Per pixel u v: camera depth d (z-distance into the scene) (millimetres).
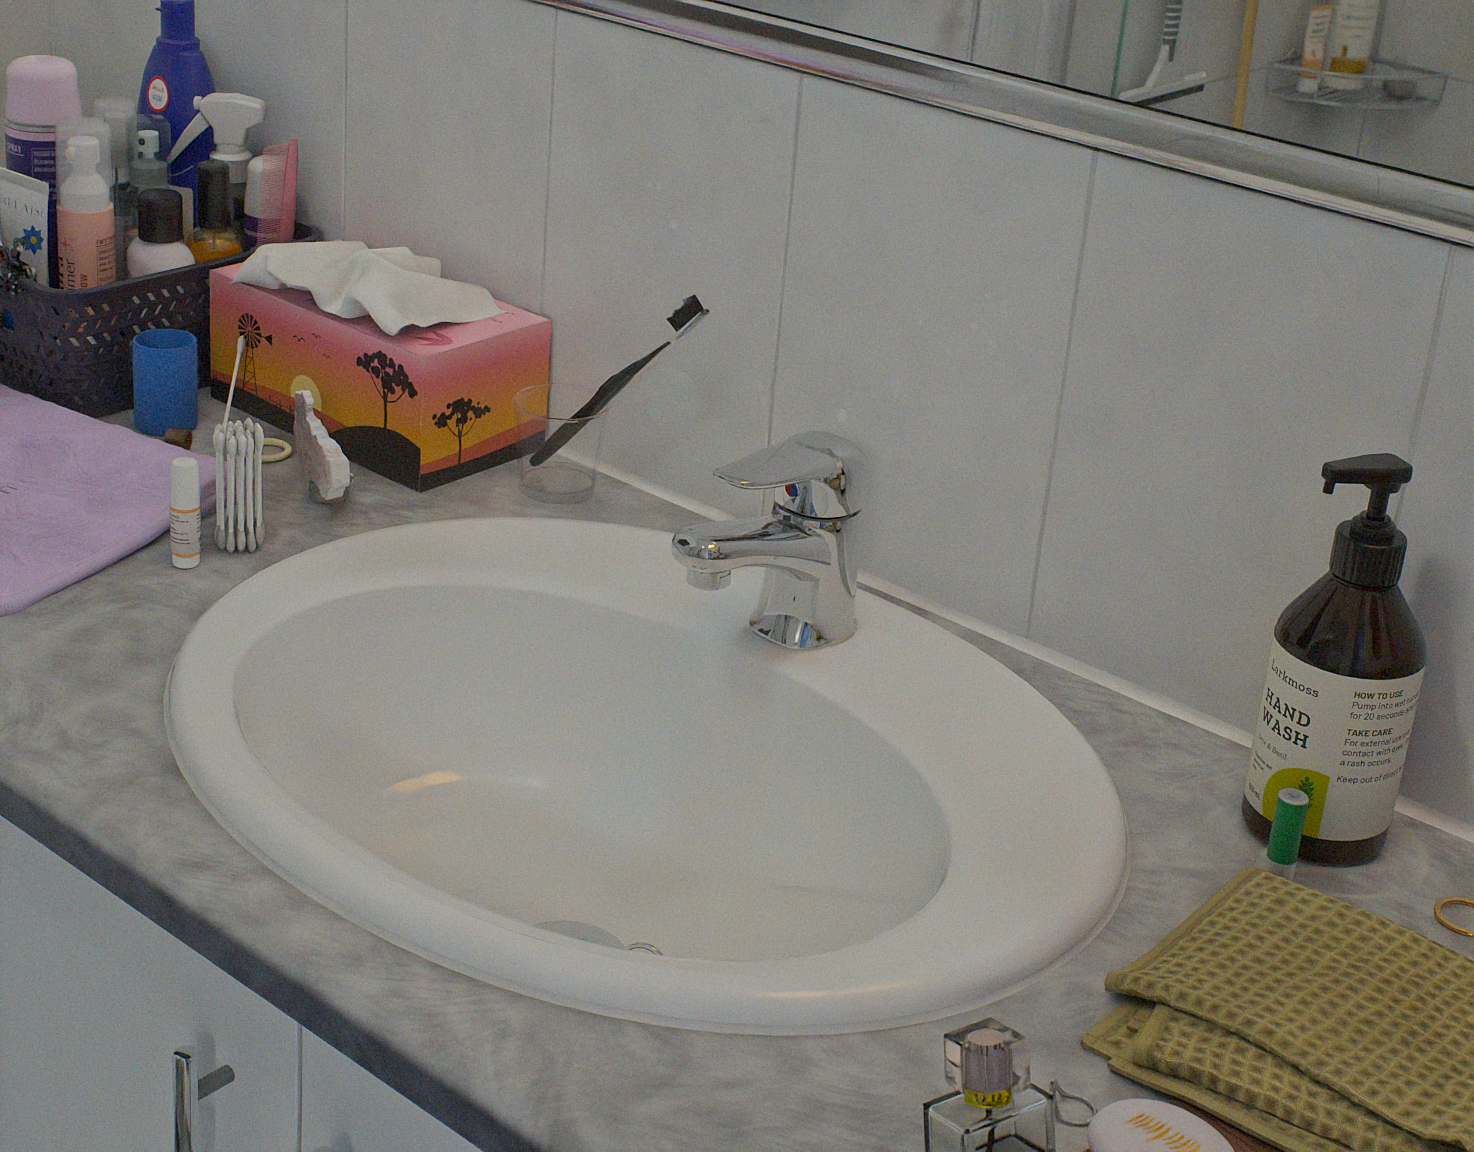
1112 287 1209
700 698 1271
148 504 1358
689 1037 949
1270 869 1086
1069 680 1273
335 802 1261
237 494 1348
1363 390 1128
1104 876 1063
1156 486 1222
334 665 1280
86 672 1198
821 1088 925
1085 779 1141
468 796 1298
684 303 1354
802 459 1210
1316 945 1010
